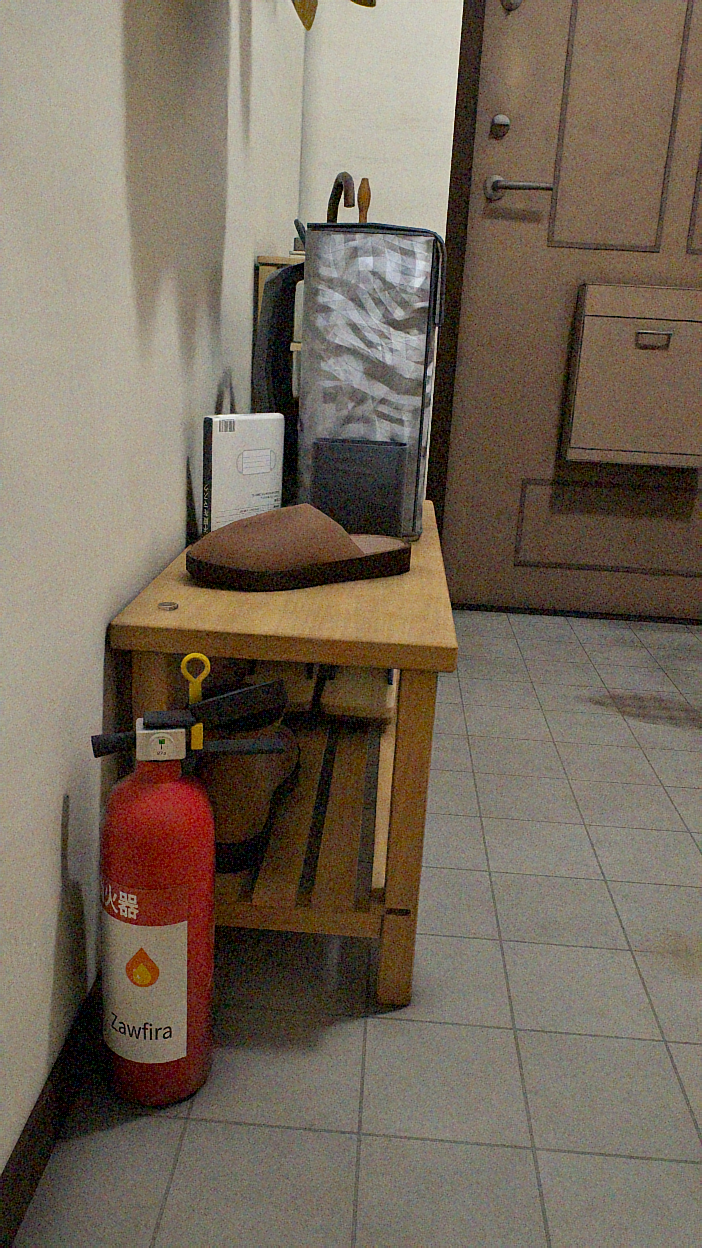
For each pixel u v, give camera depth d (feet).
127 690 3.418
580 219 7.871
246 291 5.385
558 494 8.503
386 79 7.331
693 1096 3.167
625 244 7.906
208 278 4.334
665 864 4.590
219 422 4.083
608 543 8.601
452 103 7.352
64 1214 2.626
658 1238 2.654
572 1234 2.651
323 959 3.754
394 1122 2.995
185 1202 2.682
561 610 8.833
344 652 3.071
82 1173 2.755
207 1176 2.768
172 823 2.753
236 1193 2.719
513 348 8.180
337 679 5.119
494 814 4.982
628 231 7.877
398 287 4.169
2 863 2.359
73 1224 2.598
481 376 8.258
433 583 3.793
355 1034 3.362
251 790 3.509
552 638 8.024
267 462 4.364
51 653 2.608
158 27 3.246
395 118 7.402
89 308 2.731
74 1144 2.850
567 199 7.835
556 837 4.784
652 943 3.973
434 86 7.327
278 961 3.727
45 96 2.306
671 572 8.633
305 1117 2.995
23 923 2.532
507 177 7.813
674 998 3.642
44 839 2.651
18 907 2.488
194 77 3.809
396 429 4.338
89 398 2.784
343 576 3.725
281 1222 2.638
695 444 8.005
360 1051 3.283
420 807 3.286
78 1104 2.996
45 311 2.398
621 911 4.186
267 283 4.513
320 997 3.539
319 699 5.272
